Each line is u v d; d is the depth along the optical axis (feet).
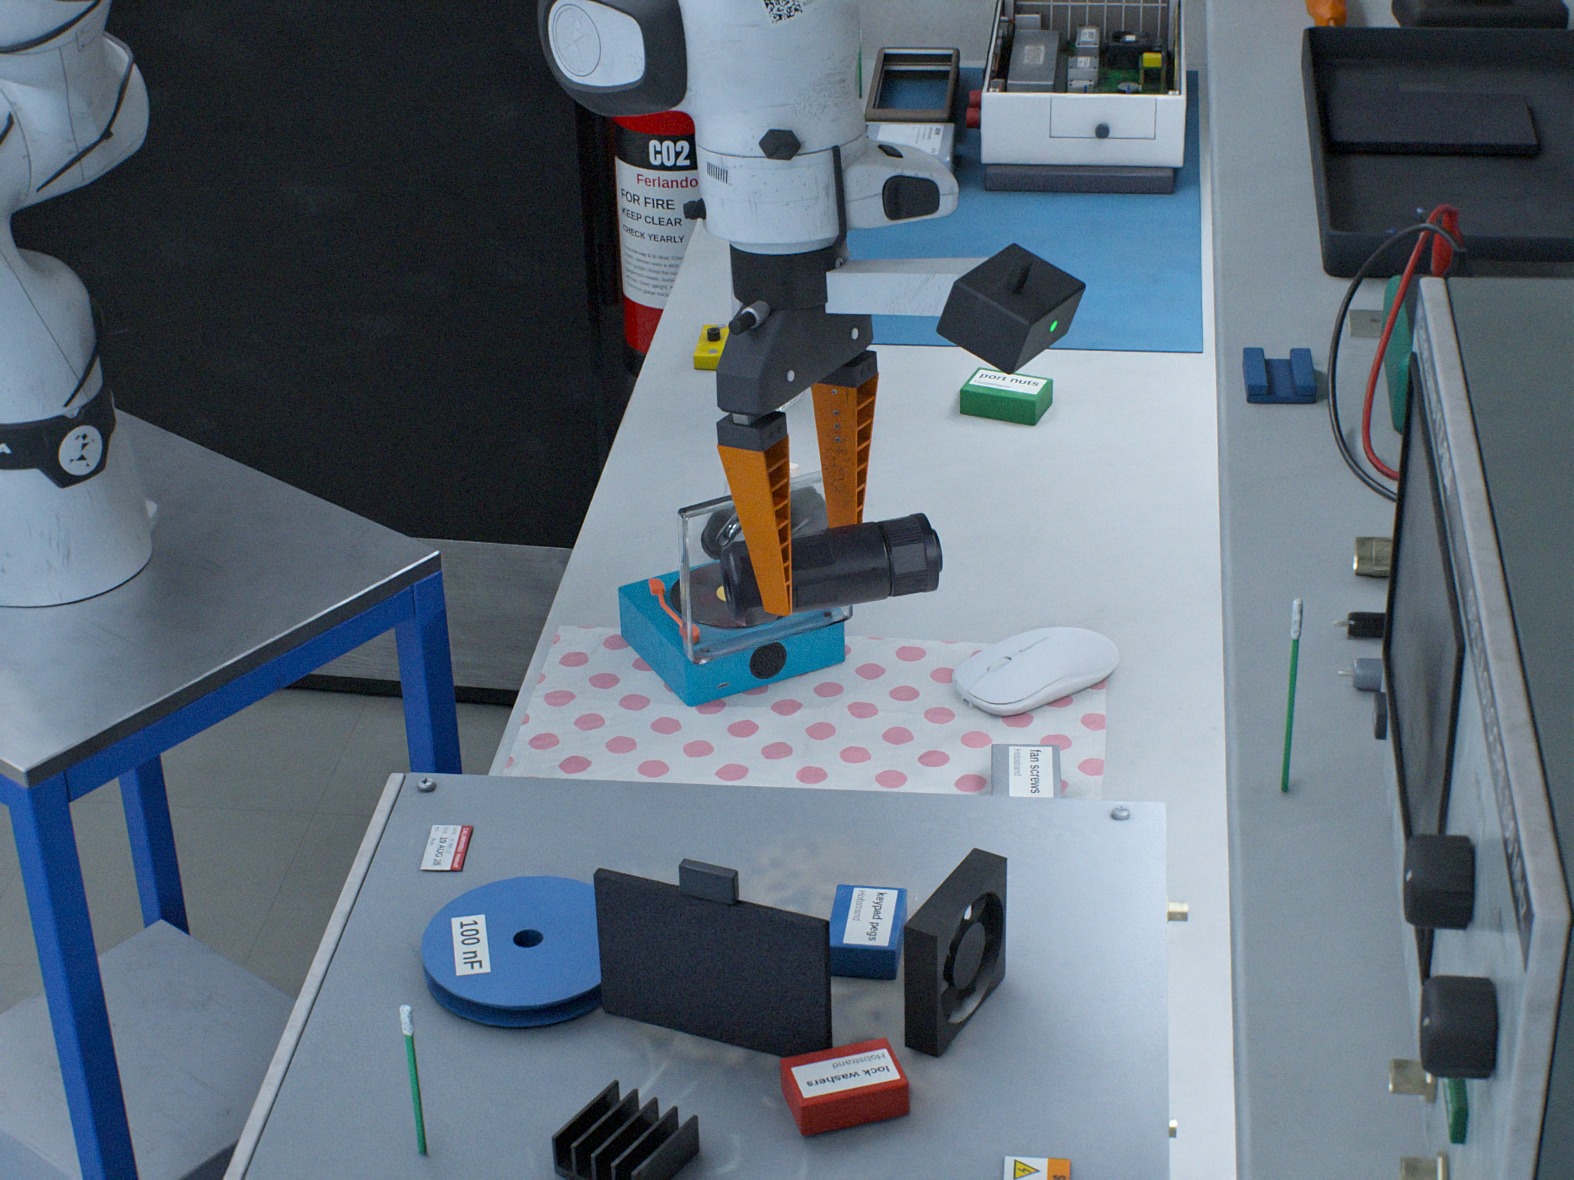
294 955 9.840
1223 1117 4.817
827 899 4.011
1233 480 3.598
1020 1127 3.579
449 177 10.066
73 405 6.610
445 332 10.385
